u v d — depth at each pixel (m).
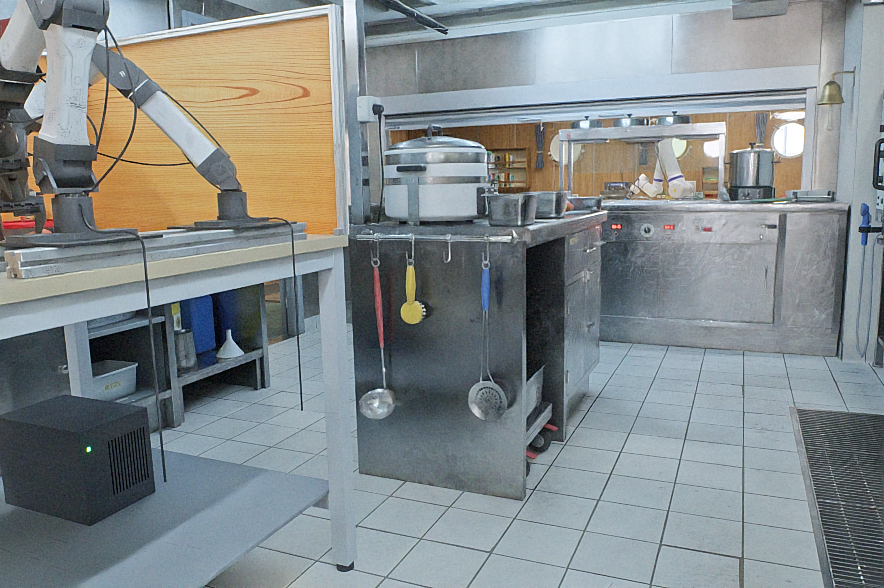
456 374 2.273
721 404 3.169
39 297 0.978
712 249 4.117
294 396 3.442
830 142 4.345
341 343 1.763
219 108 1.854
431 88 5.386
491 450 2.263
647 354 4.125
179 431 2.969
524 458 2.239
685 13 4.571
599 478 2.407
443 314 2.259
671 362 3.929
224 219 1.464
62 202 1.094
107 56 1.088
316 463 2.593
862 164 3.685
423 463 2.376
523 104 5.026
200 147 1.428
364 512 2.193
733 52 4.492
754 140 9.063
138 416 1.759
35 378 2.383
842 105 4.249
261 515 1.682
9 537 1.583
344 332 1.774
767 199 3.950
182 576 1.416
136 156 2.001
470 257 2.190
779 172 9.000
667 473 2.432
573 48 4.906
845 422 2.904
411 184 2.299
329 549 1.971
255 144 1.824
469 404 2.207
